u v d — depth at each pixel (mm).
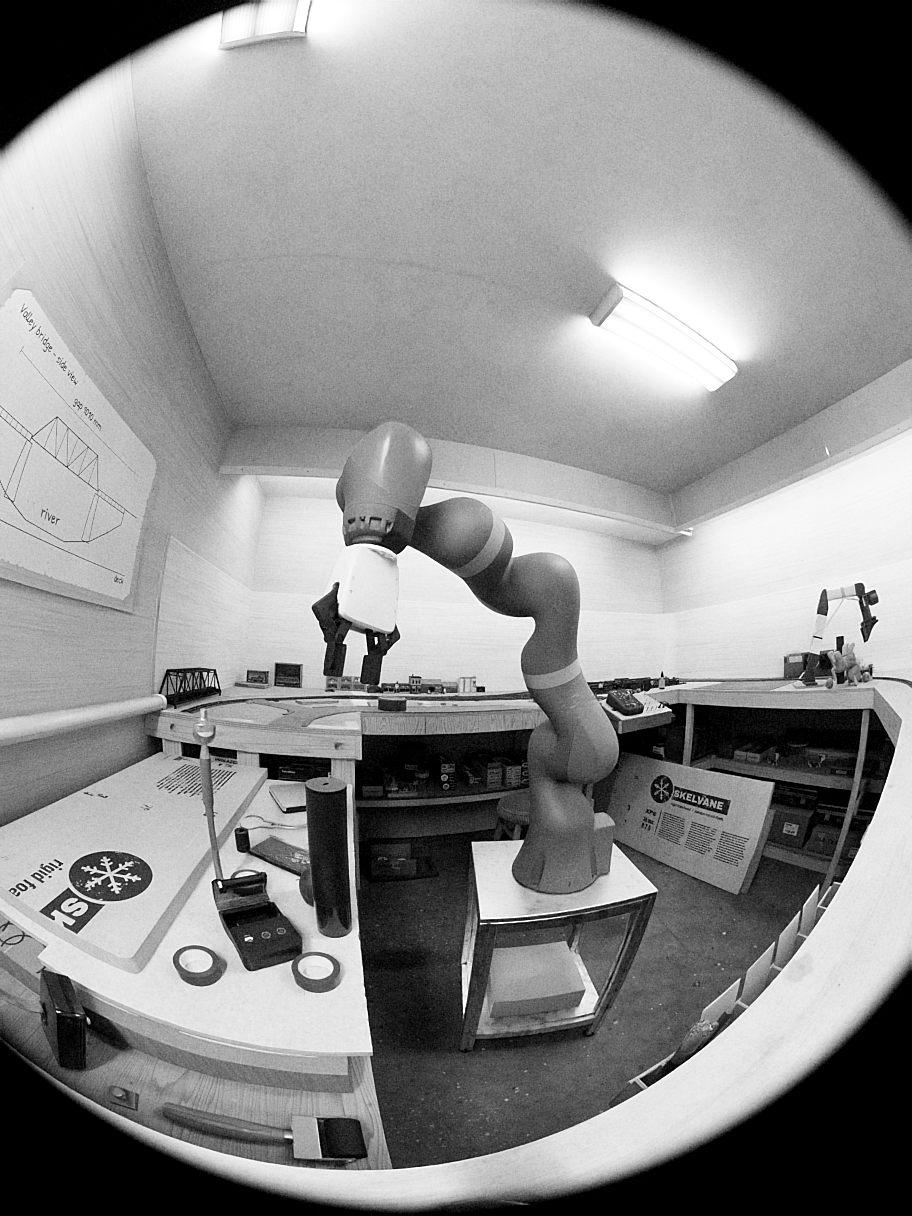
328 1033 145
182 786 639
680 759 1718
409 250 648
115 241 288
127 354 543
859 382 461
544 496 1677
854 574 986
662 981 530
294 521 2227
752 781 1061
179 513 1051
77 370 389
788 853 838
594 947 851
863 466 826
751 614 1810
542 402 1279
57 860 210
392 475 463
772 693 1113
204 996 146
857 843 438
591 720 679
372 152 344
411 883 1493
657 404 1144
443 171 403
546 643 692
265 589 2117
